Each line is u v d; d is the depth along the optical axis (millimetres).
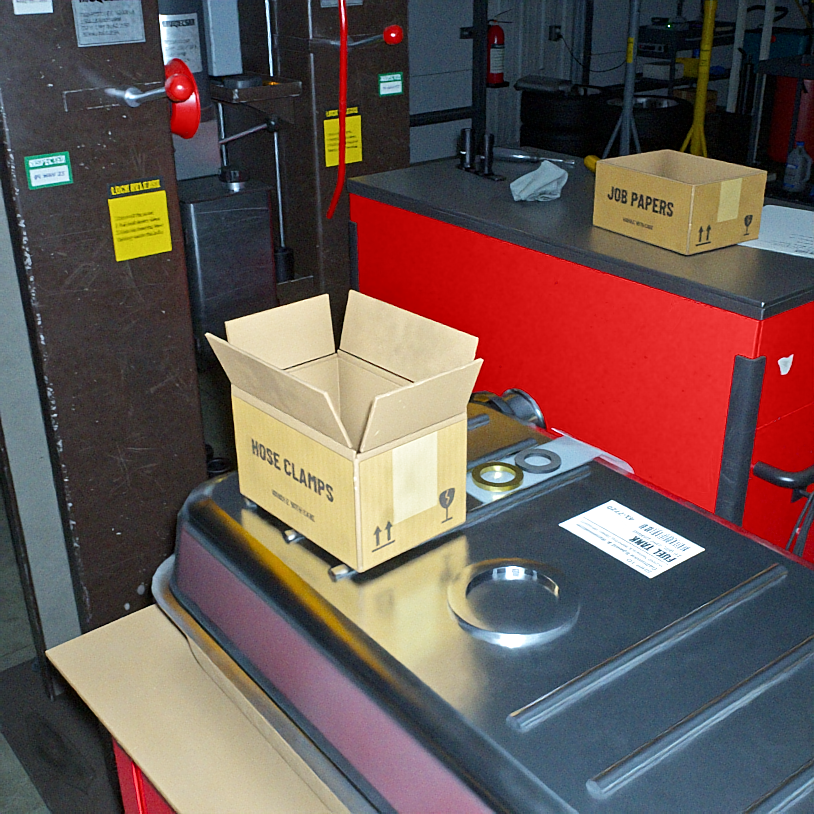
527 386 1941
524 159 2327
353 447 966
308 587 803
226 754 904
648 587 796
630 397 1741
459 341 829
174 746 914
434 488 831
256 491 896
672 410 1675
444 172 2261
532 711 666
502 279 1914
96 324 1764
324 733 768
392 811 708
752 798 605
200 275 1891
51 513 2265
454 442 829
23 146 1592
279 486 862
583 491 929
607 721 664
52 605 2343
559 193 2036
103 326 1773
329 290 2520
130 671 1006
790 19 9701
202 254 1878
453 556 837
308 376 927
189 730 931
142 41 1652
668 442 1701
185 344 1884
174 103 1758
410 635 746
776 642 734
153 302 1816
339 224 2474
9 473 2153
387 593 793
